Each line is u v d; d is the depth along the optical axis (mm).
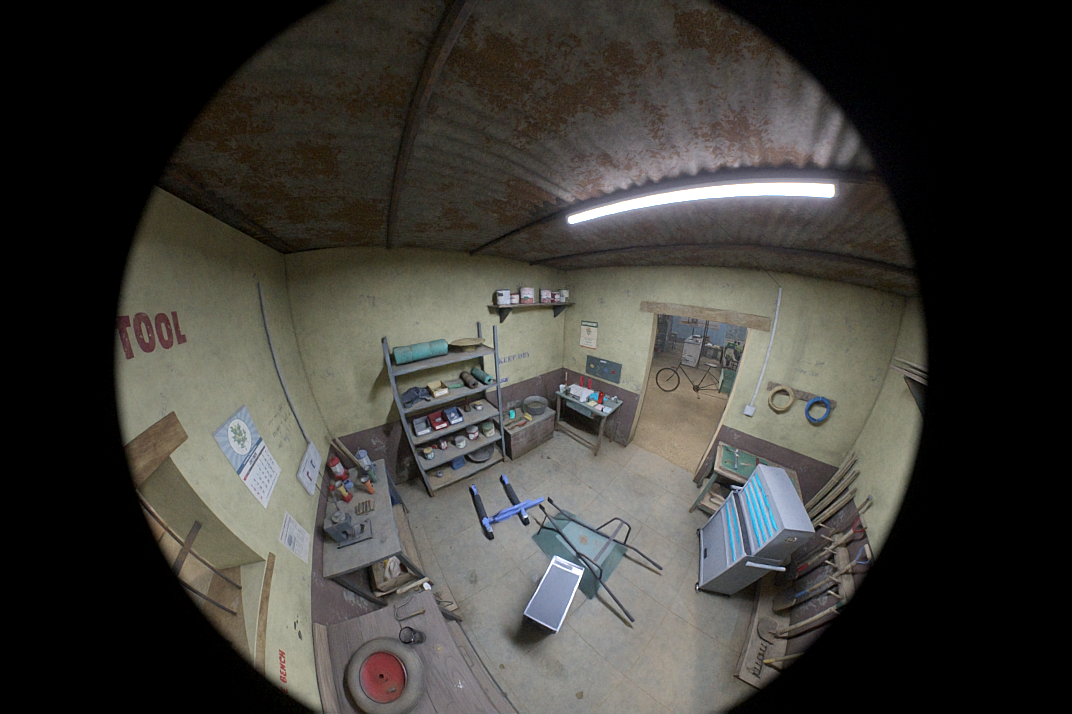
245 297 544
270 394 725
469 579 1148
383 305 1636
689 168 414
